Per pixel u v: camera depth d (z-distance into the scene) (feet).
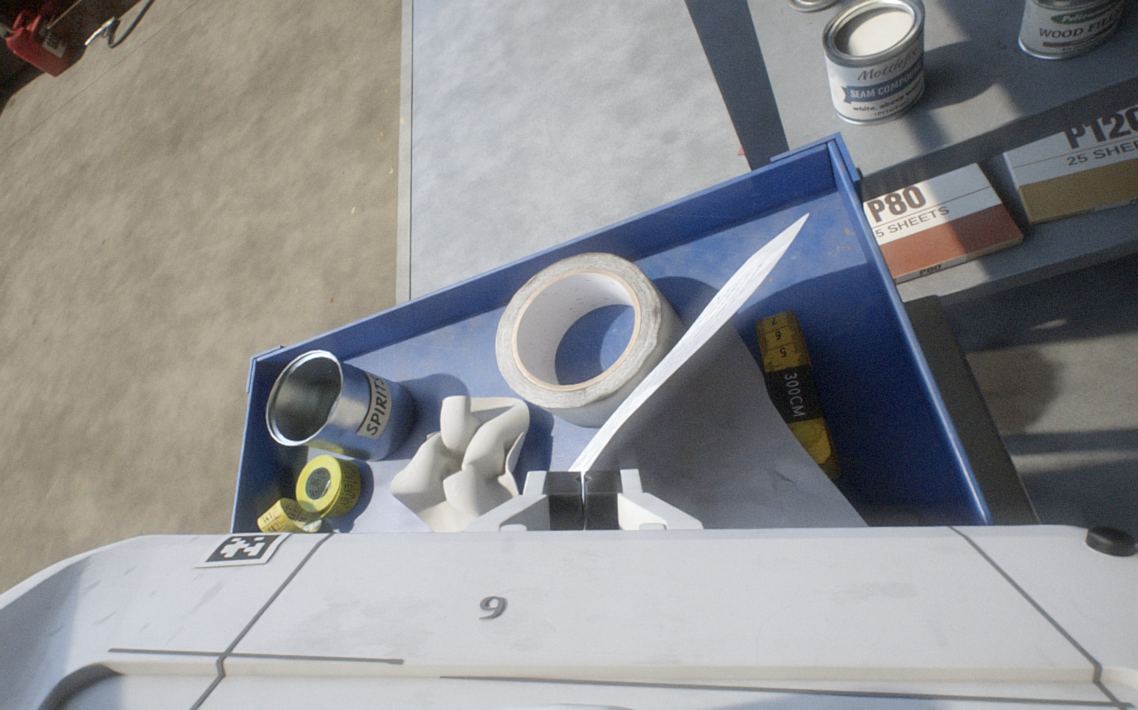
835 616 0.297
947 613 0.295
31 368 8.900
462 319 1.504
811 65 2.334
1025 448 2.881
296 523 1.446
